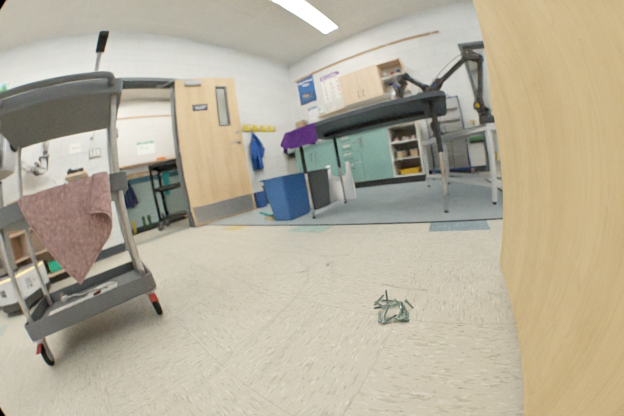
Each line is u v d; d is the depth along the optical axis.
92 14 0.728
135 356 0.342
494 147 4.940
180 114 2.255
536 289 0.183
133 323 0.493
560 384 0.054
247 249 1.199
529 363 0.137
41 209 0.244
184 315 0.562
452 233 0.826
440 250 0.708
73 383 0.153
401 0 2.102
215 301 0.646
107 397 0.179
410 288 0.538
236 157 2.809
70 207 0.335
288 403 0.261
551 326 0.116
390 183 3.041
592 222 0.072
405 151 3.068
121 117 2.973
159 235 2.405
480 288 0.429
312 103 4.024
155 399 0.229
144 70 1.794
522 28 0.104
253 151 3.260
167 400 0.236
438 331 0.353
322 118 3.991
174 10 1.524
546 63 0.094
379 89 2.962
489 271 0.480
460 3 1.868
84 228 0.374
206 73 2.591
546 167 0.161
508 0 0.095
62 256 0.298
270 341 0.434
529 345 0.158
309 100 4.038
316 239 1.164
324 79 3.732
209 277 0.860
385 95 2.999
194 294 0.707
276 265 0.898
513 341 0.235
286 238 1.290
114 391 0.205
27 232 0.278
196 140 2.430
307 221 1.653
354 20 2.705
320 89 3.842
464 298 0.420
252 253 1.113
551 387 0.065
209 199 2.581
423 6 2.177
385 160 2.922
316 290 0.641
